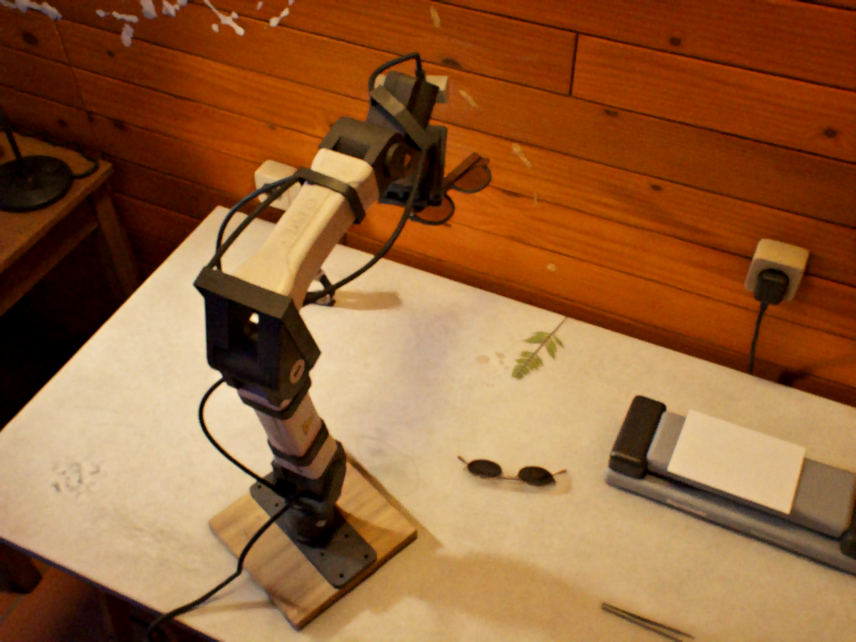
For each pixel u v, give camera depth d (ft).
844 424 4.575
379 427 4.607
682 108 4.021
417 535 4.204
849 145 3.817
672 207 4.387
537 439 4.543
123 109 5.640
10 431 4.632
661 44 3.869
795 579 4.037
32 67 5.747
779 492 4.050
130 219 6.395
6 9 5.493
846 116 3.742
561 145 4.421
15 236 5.477
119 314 5.150
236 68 5.006
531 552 4.138
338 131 3.339
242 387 3.298
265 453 4.516
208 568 4.114
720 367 4.826
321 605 3.929
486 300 5.175
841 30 3.532
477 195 4.864
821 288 4.338
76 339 7.956
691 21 3.750
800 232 4.185
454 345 4.958
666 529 4.205
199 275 3.024
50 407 4.727
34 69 5.752
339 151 3.336
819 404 4.658
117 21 5.159
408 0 4.252
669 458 4.182
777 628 3.893
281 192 3.192
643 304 4.876
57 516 4.305
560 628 3.904
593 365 4.850
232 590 4.042
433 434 4.573
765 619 3.919
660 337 4.984
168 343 5.002
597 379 4.787
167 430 4.618
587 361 4.868
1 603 6.651
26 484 4.424
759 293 4.254
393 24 4.374
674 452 4.195
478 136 4.600
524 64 4.211
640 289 4.815
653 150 4.223
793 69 3.706
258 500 4.229
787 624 3.904
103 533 4.241
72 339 7.988
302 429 3.549
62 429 4.634
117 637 5.373
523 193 4.720
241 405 4.714
